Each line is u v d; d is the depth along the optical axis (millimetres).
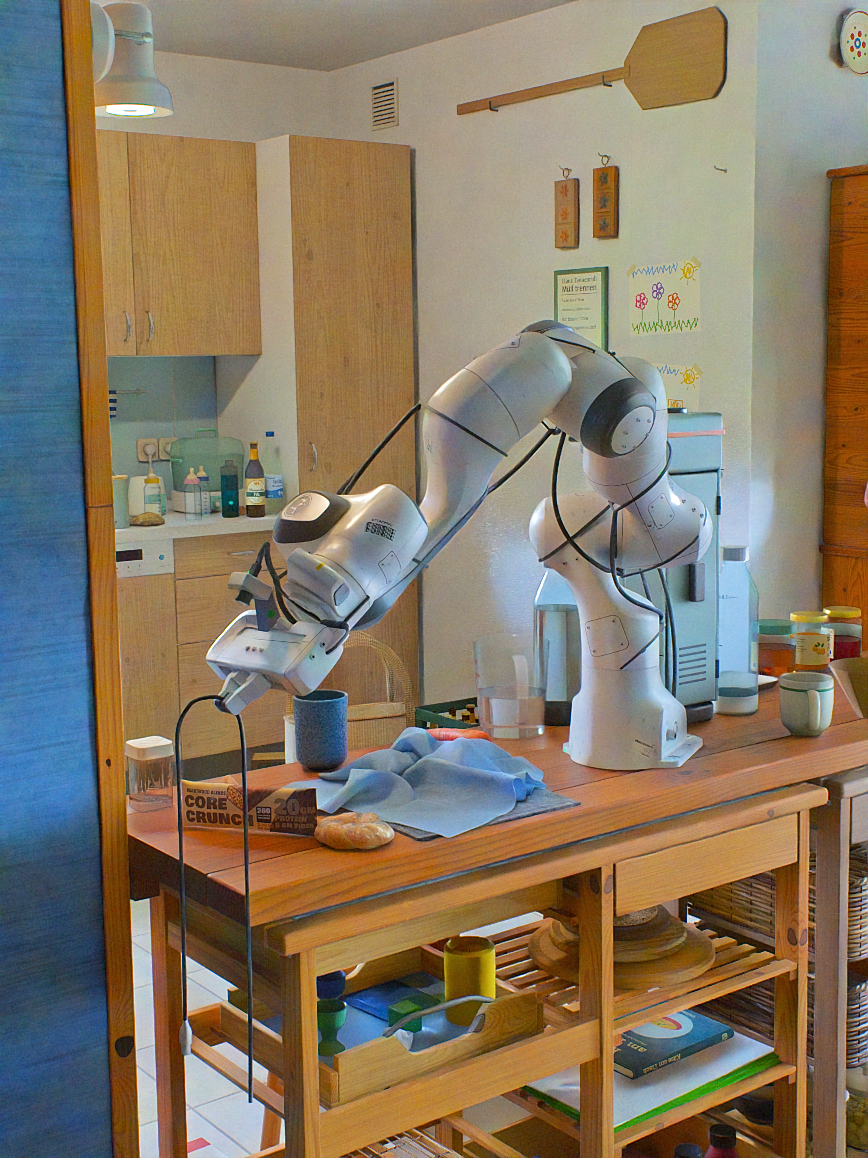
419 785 2081
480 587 5538
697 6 4484
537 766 2215
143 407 5646
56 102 1774
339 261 5418
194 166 5300
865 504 4541
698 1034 2381
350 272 5450
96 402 1834
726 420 4539
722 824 2152
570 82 4899
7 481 1783
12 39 1737
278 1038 1967
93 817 1890
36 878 1853
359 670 5642
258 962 1893
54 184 1782
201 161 5314
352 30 5254
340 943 1875
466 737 2291
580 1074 2108
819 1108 2417
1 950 1835
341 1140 1824
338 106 5961
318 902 1762
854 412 4540
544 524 2173
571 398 1886
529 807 1999
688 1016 2445
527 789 2046
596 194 4849
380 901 1832
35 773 1839
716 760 2234
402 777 2075
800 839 2277
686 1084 2251
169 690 5180
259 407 5584
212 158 5338
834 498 4627
